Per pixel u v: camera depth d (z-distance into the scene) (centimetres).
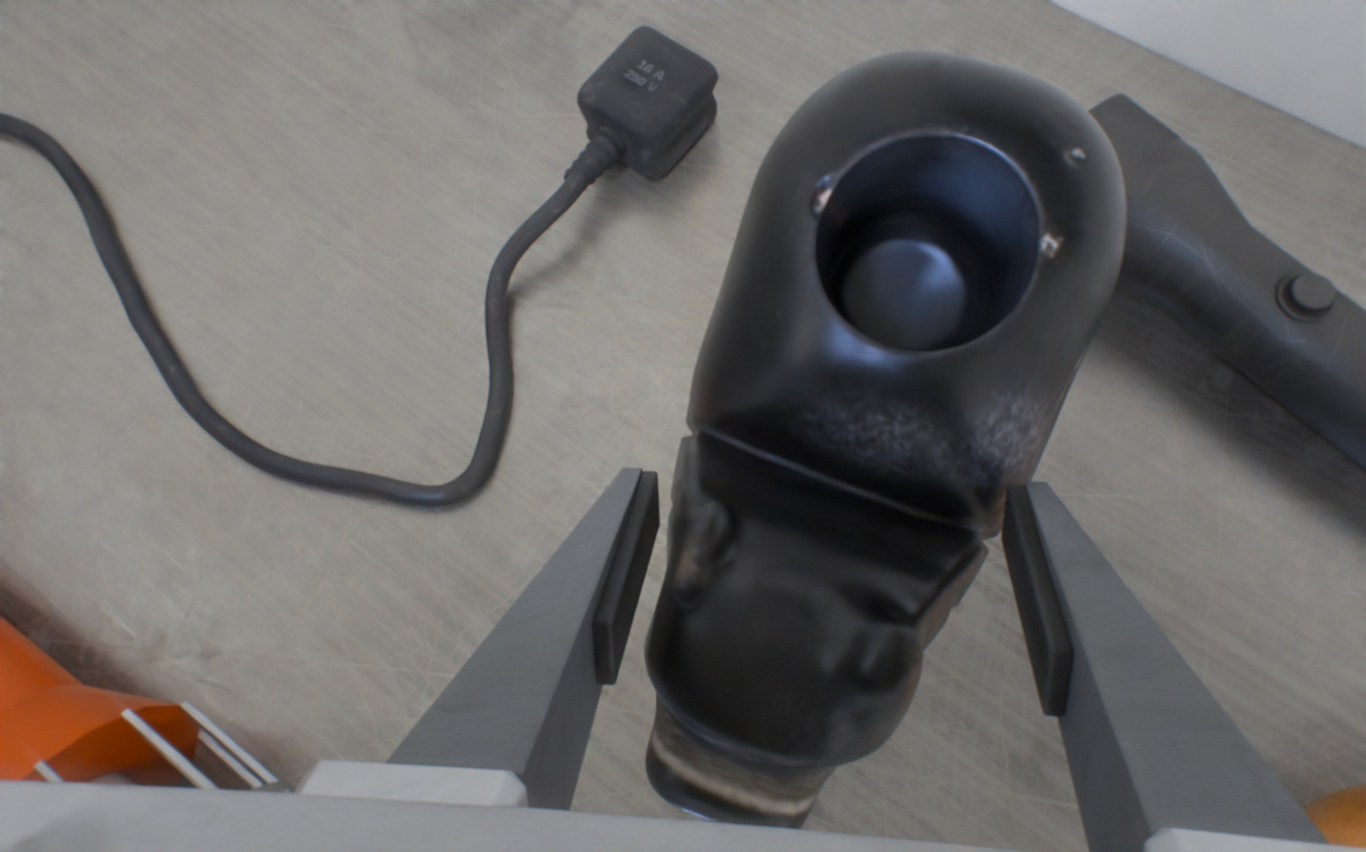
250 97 41.7
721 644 11.6
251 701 33.1
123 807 6.4
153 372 37.5
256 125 41.2
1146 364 35.4
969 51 40.4
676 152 38.8
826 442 13.2
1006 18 40.9
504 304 36.8
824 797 31.0
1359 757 30.7
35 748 26.9
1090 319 13.0
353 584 34.3
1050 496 12.9
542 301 37.7
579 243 38.5
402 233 39.1
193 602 34.4
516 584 33.9
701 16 41.9
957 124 12.5
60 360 37.9
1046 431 13.5
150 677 33.6
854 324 16.8
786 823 12.1
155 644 33.9
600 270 38.0
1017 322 12.4
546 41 41.9
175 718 29.8
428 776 8.4
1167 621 32.3
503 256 36.8
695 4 42.1
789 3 41.8
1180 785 8.5
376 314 37.9
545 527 34.6
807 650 11.5
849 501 13.4
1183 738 9.0
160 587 34.6
